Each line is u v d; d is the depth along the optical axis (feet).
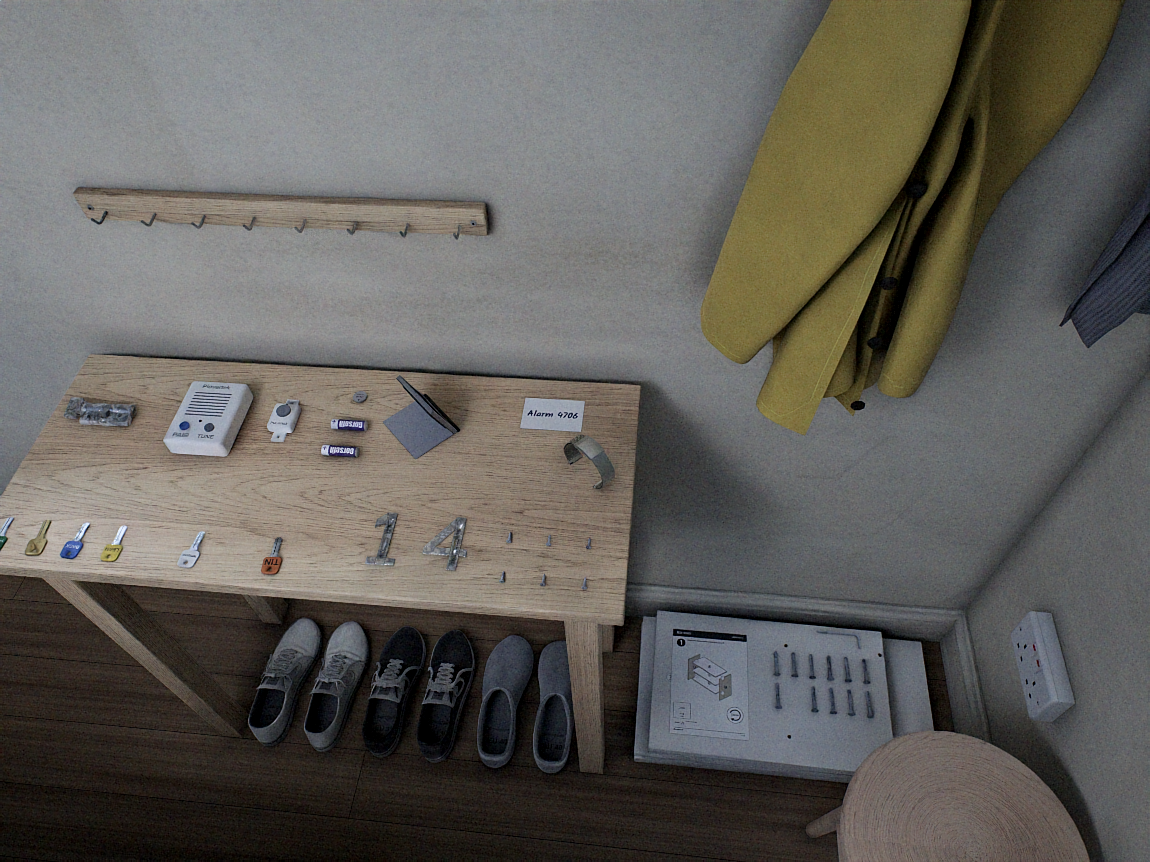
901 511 4.670
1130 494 3.697
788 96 2.549
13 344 4.343
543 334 3.855
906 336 2.963
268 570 3.402
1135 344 3.518
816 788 5.214
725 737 5.165
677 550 5.278
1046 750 4.309
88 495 3.666
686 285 3.525
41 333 4.247
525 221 3.350
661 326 3.732
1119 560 3.751
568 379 4.087
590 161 3.098
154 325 4.103
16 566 3.462
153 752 5.513
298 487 3.647
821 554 5.127
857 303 2.848
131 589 6.256
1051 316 3.447
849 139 2.391
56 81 3.078
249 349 4.169
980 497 4.487
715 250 3.362
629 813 5.168
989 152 2.704
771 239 2.851
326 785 5.340
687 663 5.462
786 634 5.561
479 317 3.812
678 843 5.054
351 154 3.188
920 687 5.417
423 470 3.677
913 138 2.253
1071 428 3.974
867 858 3.647
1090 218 3.063
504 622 5.974
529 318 3.782
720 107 2.873
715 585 5.589
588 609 3.241
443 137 3.085
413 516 3.533
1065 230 3.114
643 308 3.657
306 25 2.802
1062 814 3.725
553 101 2.922
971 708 5.150
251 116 3.104
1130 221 2.894
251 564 3.422
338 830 5.175
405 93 2.960
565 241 3.409
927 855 3.645
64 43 2.953
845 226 2.552
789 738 5.198
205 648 5.944
